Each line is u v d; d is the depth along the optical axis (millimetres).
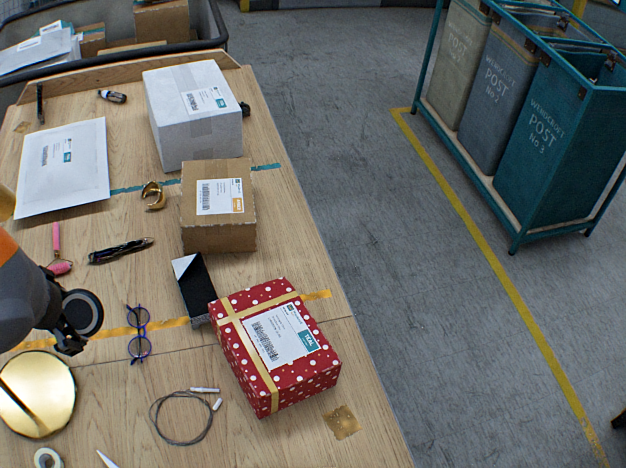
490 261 2215
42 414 722
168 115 1086
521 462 1578
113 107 1326
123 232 1026
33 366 780
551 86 1838
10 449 665
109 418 752
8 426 695
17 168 1130
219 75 1216
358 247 2199
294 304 843
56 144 1101
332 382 820
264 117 1340
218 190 1008
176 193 1117
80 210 1055
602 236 2407
